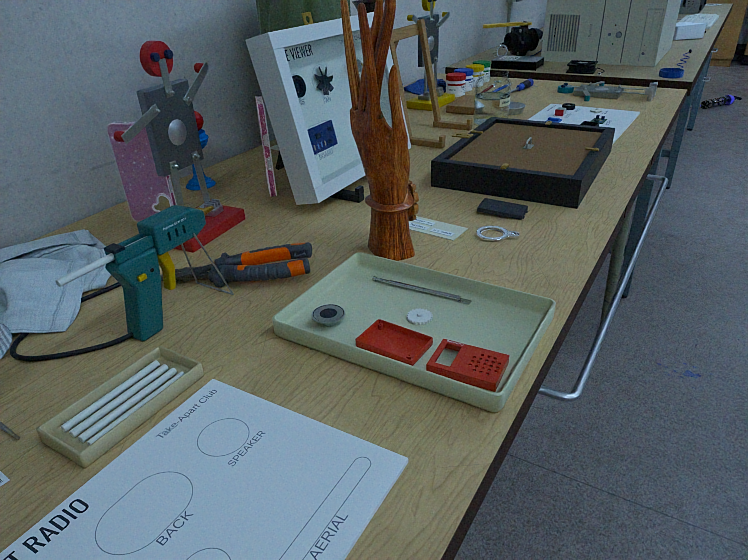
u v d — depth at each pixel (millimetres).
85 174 875
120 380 519
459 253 727
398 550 370
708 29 2400
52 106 808
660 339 1757
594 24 1771
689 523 1201
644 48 1732
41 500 416
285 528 382
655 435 1417
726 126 3695
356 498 401
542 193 849
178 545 374
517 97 1463
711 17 2612
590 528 1200
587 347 1736
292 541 373
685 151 3295
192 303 647
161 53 695
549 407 1518
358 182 967
